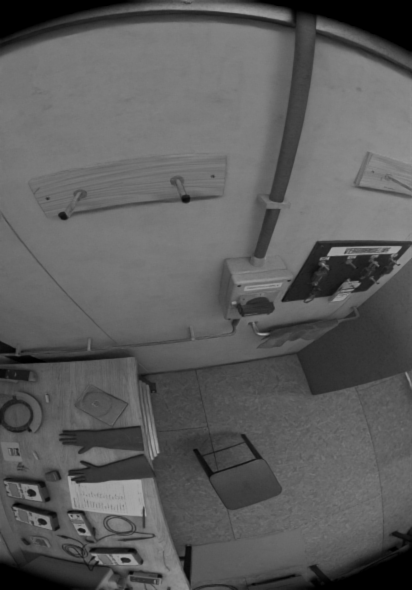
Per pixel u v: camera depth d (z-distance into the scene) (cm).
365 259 60.7
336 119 22.7
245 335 112.2
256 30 8.5
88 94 17.2
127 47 10.9
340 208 42.4
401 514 64.8
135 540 42.2
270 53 12.5
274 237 50.1
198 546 76.2
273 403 154.0
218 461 127.7
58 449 68.4
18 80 11.4
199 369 173.6
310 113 22.2
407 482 88.4
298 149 29.1
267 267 53.0
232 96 20.2
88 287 58.1
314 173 33.9
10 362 105.1
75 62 11.6
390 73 10.6
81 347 99.1
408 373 156.5
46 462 63.8
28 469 60.2
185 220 42.6
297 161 31.5
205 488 113.7
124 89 17.6
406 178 31.4
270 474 75.8
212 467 124.8
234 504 66.4
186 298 70.6
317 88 17.5
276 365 173.3
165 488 113.8
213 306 78.0
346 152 28.9
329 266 62.2
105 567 27.4
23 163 24.7
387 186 34.1
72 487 57.6
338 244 52.8
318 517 86.2
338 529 72.9
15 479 54.2
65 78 13.7
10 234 36.9
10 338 81.3
